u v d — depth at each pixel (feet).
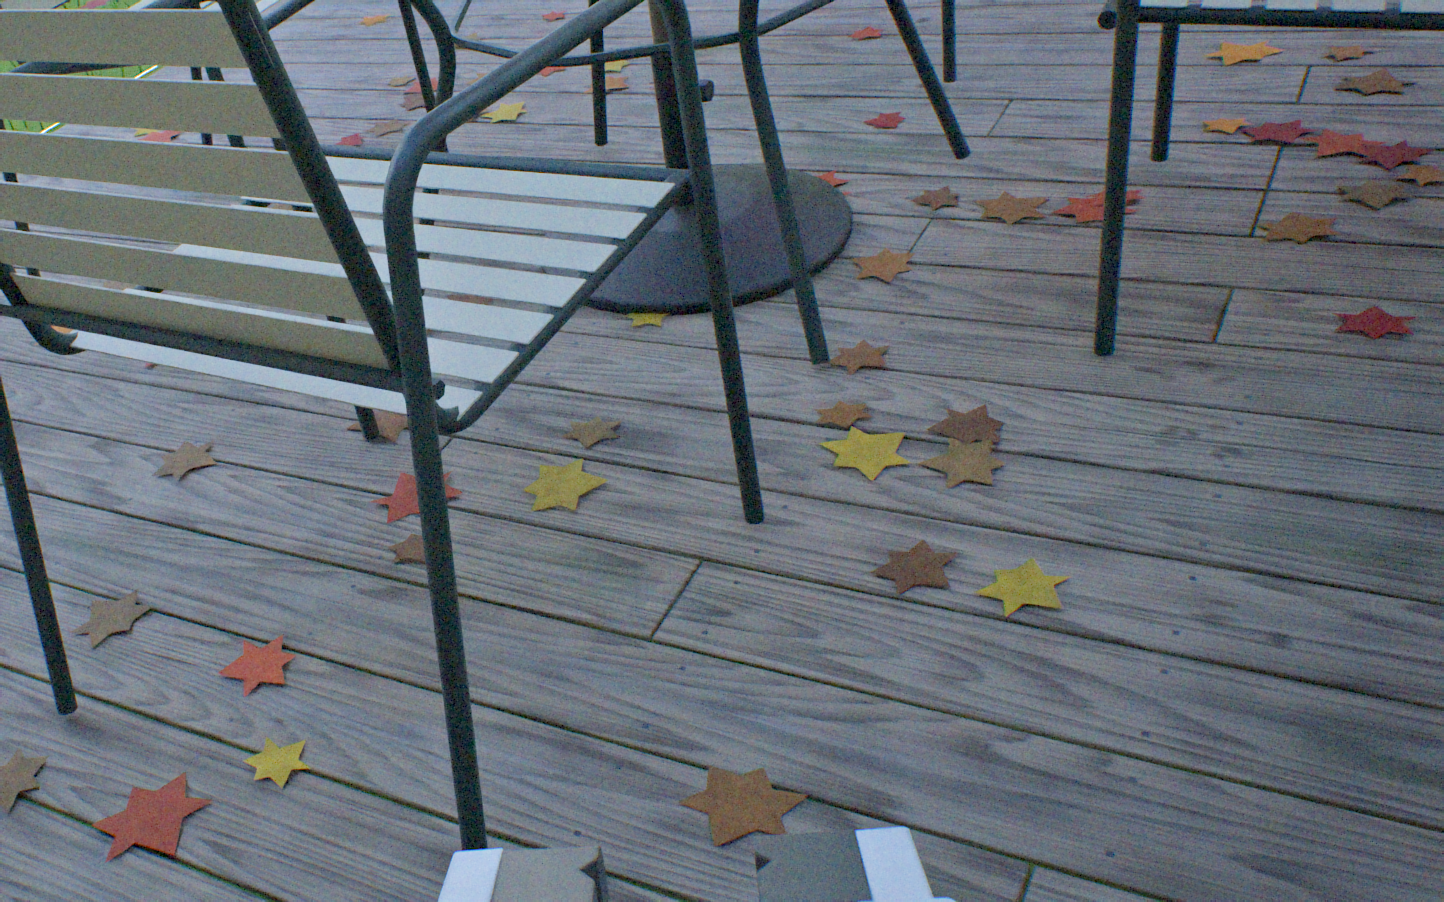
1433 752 3.986
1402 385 5.327
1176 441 5.325
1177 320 5.977
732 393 5.092
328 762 4.842
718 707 4.685
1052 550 4.978
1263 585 4.638
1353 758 4.023
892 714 4.507
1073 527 5.053
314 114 10.353
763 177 7.529
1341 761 4.023
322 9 12.626
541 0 11.518
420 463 3.725
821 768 4.386
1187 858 3.869
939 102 7.379
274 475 6.416
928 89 7.352
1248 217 6.540
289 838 4.595
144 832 4.720
